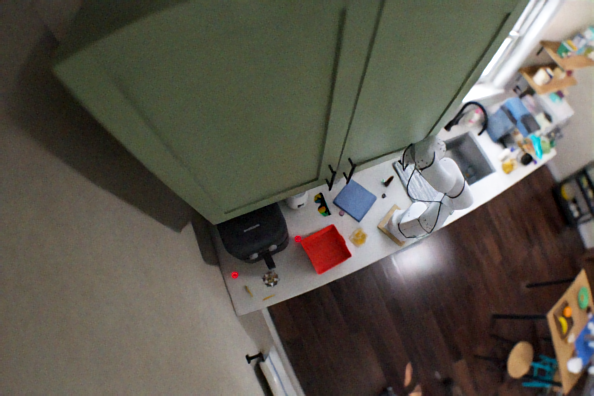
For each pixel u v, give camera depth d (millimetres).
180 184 510
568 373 960
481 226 2211
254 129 464
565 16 779
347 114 522
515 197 2331
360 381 1720
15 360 123
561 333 1085
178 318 583
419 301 1966
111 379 259
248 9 238
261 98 396
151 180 756
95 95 239
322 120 523
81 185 381
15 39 203
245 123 438
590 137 1739
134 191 611
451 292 1983
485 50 459
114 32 188
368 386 1700
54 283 241
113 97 258
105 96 249
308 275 1198
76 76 203
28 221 226
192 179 513
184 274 753
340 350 1828
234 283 1178
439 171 690
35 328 175
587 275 1897
